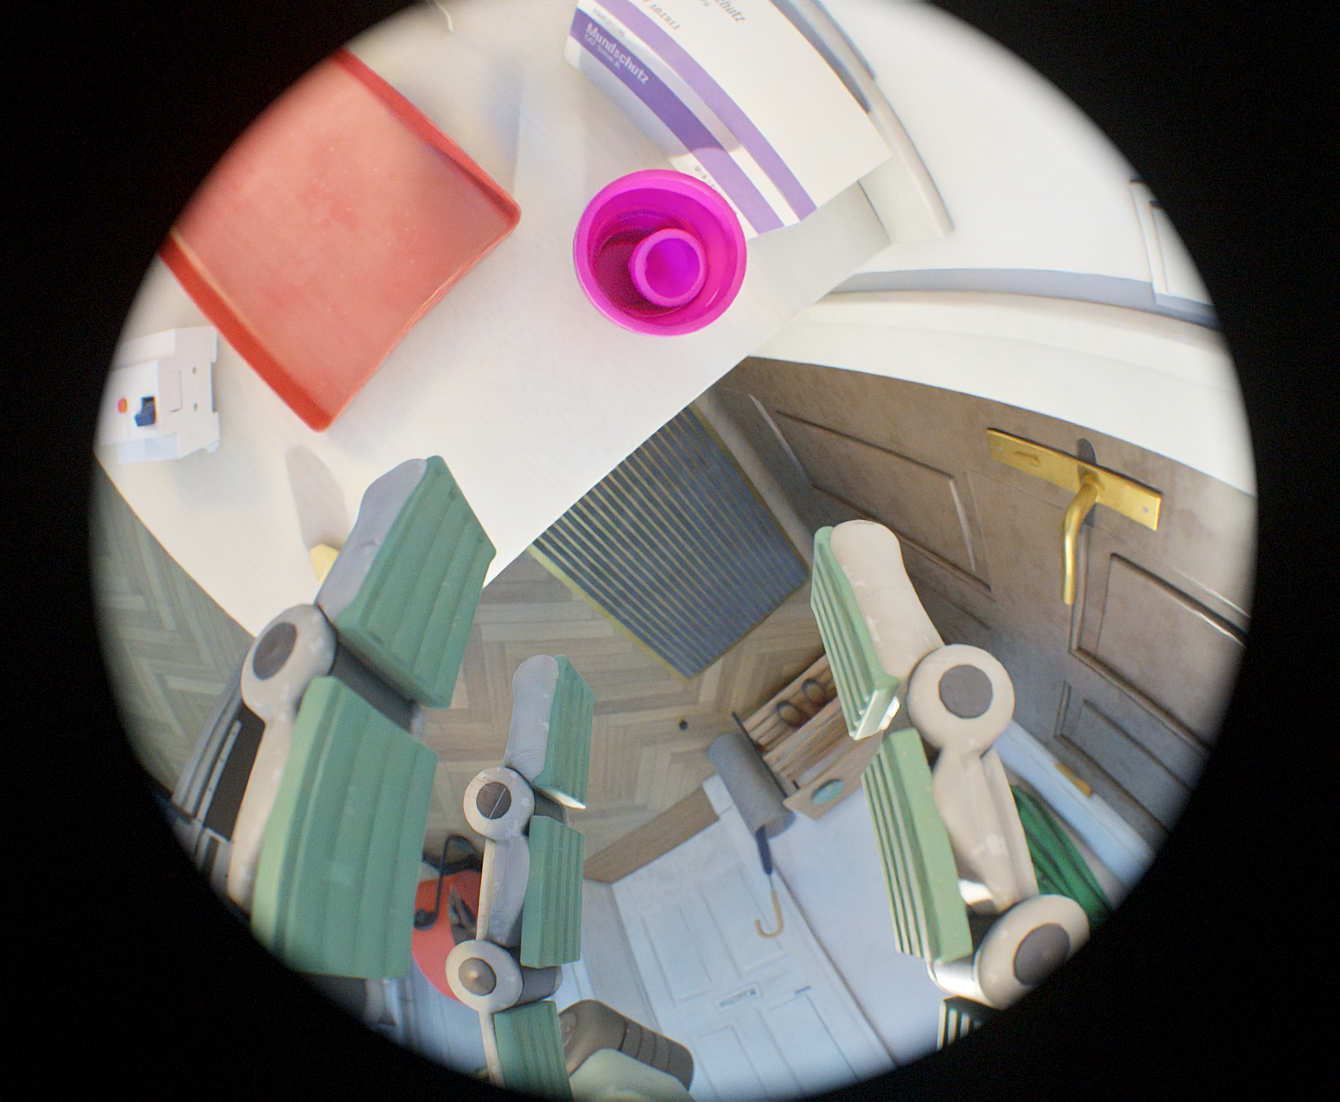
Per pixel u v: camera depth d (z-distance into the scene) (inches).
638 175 6.87
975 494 20.45
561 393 11.53
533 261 9.97
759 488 56.37
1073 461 12.43
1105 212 5.67
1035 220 7.80
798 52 6.63
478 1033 58.01
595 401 11.89
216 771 14.82
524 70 7.54
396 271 8.86
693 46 6.16
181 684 38.79
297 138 6.12
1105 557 14.08
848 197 11.51
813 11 6.59
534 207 9.39
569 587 53.34
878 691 2.11
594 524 51.29
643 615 58.01
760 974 54.47
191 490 8.53
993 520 20.35
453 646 2.22
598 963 60.61
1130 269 6.12
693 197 7.74
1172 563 9.76
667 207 8.28
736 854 76.24
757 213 9.40
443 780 59.02
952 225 10.38
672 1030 51.12
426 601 2.05
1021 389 12.32
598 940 66.47
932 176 9.57
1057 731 26.92
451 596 2.28
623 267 10.42
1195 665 9.96
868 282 16.29
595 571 53.55
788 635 67.96
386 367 9.77
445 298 9.63
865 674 2.22
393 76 6.39
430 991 63.25
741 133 7.35
